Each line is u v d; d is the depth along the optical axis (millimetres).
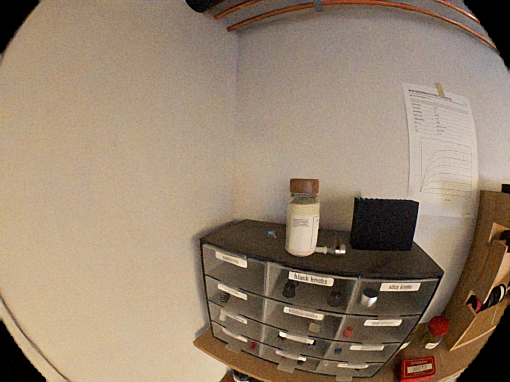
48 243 85
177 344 234
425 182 210
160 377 164
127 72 158
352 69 262
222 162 376
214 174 354
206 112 316
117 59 137
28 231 61
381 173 259
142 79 183
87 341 84
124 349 132
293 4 256
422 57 163
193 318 288
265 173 377
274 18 320
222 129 368
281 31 325
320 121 311
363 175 278
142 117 197
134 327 165
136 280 190
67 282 96
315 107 312
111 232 165
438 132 183
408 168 230
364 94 259
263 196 383
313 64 302
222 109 361
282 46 330
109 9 83
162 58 202
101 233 152
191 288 292
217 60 323
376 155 262
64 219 109
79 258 120
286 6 267
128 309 166
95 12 67
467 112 124
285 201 358
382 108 245
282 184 359
